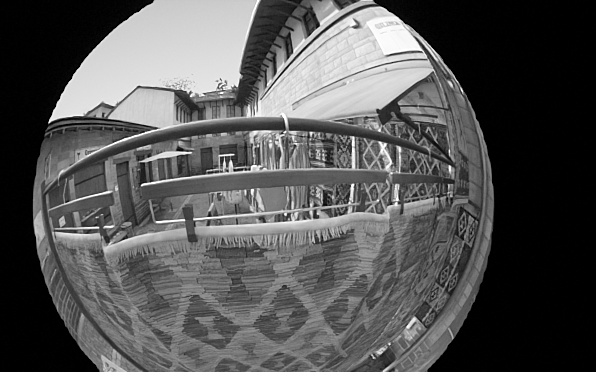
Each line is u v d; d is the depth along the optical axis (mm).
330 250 307
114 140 3423
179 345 304
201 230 265
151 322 255
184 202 7611
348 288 345
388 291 433
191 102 10890
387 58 818
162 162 8185
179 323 299
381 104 286
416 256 419
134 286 232
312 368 502
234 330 350
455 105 215
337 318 380
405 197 1170
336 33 1303
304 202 1962
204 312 314
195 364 344
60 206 165
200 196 8445
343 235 303
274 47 3955
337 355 558
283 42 3295
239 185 249
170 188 232
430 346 352
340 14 857
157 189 228
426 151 294
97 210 2722
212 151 15488
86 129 1729
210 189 244
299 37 2330
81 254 220
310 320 378
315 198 3116
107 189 3318
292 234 287
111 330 302
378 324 524
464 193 359
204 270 286
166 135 203
